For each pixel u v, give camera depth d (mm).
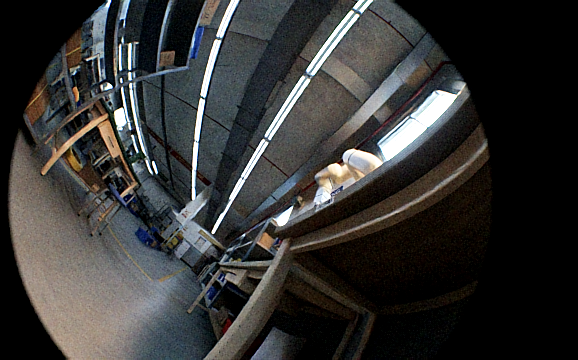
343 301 427
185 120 4014
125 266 882
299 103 2121
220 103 2958
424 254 123
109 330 179
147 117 5167
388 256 200
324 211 240
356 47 808
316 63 1032
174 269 2980
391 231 168
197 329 860
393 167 118
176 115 4051
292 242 346
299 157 2947
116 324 248
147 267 1441
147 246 2585
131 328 313
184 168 5625
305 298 413
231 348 179
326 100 1810
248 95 1874
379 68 835
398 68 484
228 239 8907
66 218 359
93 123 447
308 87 1811
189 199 9038
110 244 906
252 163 2829
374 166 312
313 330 627
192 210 4752
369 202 171
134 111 2305
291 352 376
